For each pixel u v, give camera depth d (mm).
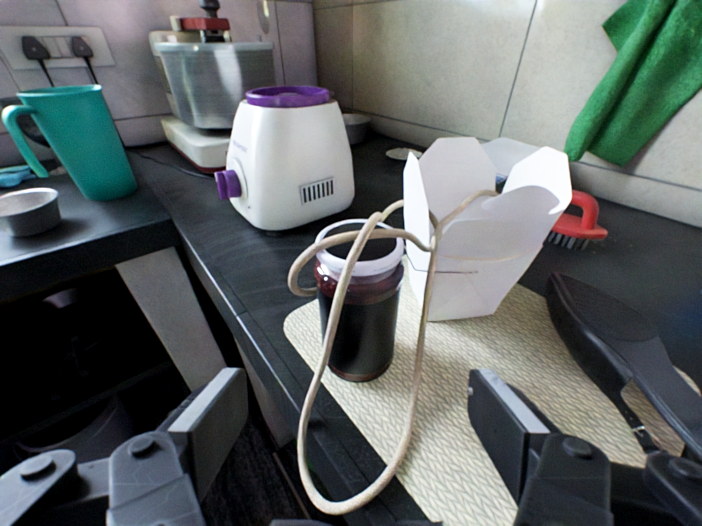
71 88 607
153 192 679
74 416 1009
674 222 560
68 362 751
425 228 283
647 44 499
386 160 851
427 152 345
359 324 242
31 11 730
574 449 67
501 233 256
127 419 1007
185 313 730
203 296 1402
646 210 593
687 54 477
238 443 1026
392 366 313
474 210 378
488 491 226
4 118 502
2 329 883
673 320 366
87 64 811
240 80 669
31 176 748
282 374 309
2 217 489
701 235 523
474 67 744
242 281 428
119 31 836
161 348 827
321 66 1193
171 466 65
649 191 579
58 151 576
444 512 216
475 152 345
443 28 767
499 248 274
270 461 982
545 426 84
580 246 497
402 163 830
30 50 733
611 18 513
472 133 812
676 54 478
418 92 894
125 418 994
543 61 632
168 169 799
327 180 515
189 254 571
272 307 386
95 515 64
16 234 520
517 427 79
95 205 627
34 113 529
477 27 706
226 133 760
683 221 558
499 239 263
